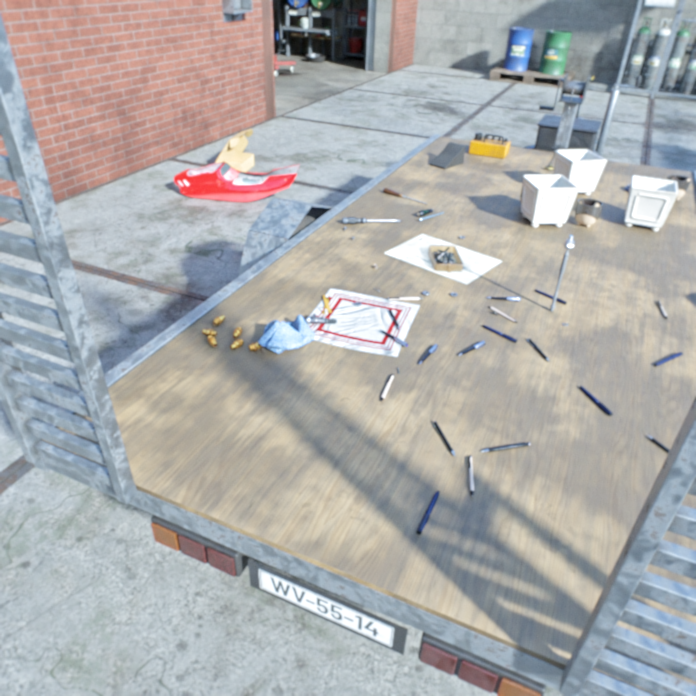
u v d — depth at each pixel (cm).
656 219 282.0
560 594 120.5
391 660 160.2
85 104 436.8
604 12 895.9
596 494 143.5
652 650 92.3
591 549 130.0
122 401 167.0
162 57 495.1
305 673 156.5
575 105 384.8
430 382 179.1
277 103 740.4
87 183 457.4
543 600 119.2
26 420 142.6
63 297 105.6
